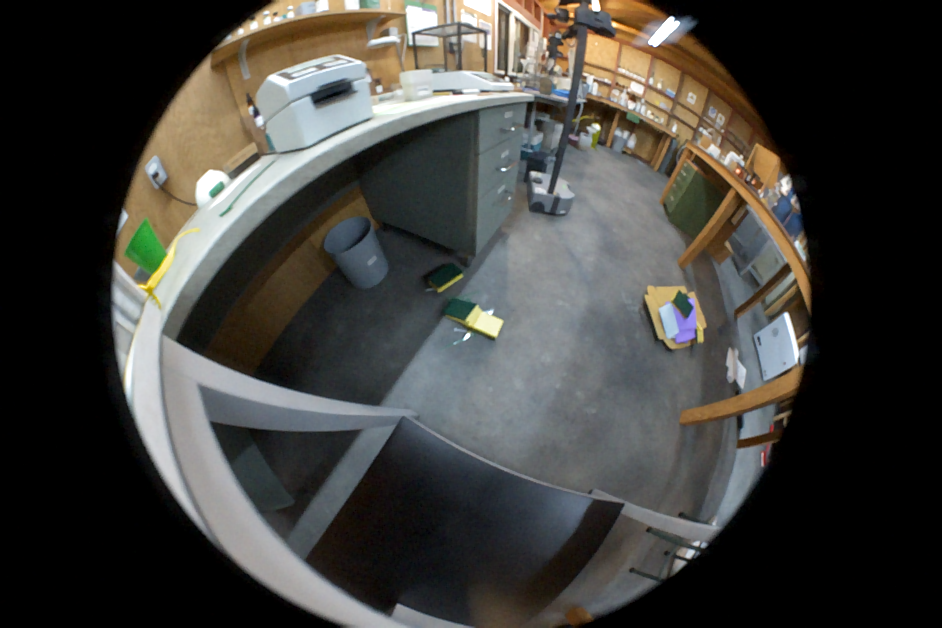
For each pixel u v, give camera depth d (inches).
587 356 30.32
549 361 30.44
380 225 48.65
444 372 30.29
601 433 23.33
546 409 26.54
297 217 26.97
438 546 10.91
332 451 22.93
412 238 45.70
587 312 34.62
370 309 36.34
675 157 73.58
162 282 3.41
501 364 30.66
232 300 20.45
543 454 22.95
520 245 43.62
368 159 29.03
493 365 30.63
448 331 33.82
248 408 3.69
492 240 44.53
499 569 8.67
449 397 28.28
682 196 42.54
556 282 38.30
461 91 14.91
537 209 48.78
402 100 15.57
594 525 10.37
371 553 9.45
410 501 14.06
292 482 18.38
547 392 27.89
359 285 37.53
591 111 96.09
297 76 4.03
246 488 8.90
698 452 15.25
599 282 38.09
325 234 35.63
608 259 41.49
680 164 41.53
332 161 7.33
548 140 75.93
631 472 18.41
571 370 29.36
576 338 32.14
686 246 45.92
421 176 27.12
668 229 50.16
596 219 49.57
